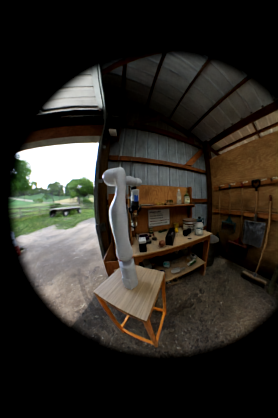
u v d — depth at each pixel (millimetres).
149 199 1247
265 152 751
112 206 347
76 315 334
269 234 782
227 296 670
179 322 480
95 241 2286
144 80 746
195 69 481
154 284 432
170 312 603
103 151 947
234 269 1097
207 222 2014
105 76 567
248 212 1083
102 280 964
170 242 846
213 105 978
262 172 858
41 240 1448
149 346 248
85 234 2720
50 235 1960
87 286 769
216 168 1676
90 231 3113
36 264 641
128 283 375
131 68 516
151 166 1434
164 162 1491
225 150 2102
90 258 1439
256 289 590
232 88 560
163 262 1088
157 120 1451
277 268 550
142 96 1069
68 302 424
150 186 1247
